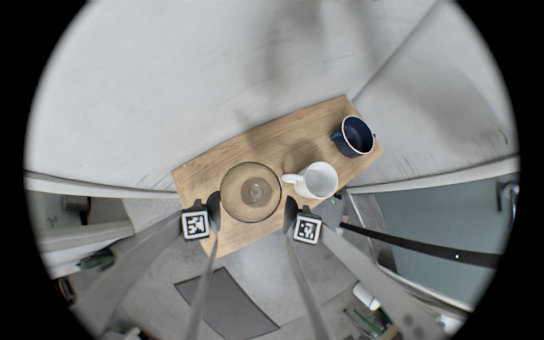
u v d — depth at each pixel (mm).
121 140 129
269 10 89
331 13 105
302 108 407
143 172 238
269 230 314
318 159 368
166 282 643
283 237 843
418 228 398
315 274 788
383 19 109
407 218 468
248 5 76
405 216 481
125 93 85
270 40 135
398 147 425
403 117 346
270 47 148
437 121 217
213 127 270
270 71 198
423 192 353
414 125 314
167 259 703
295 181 318
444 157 228
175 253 728
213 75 152
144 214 759
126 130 125
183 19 61
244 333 583
